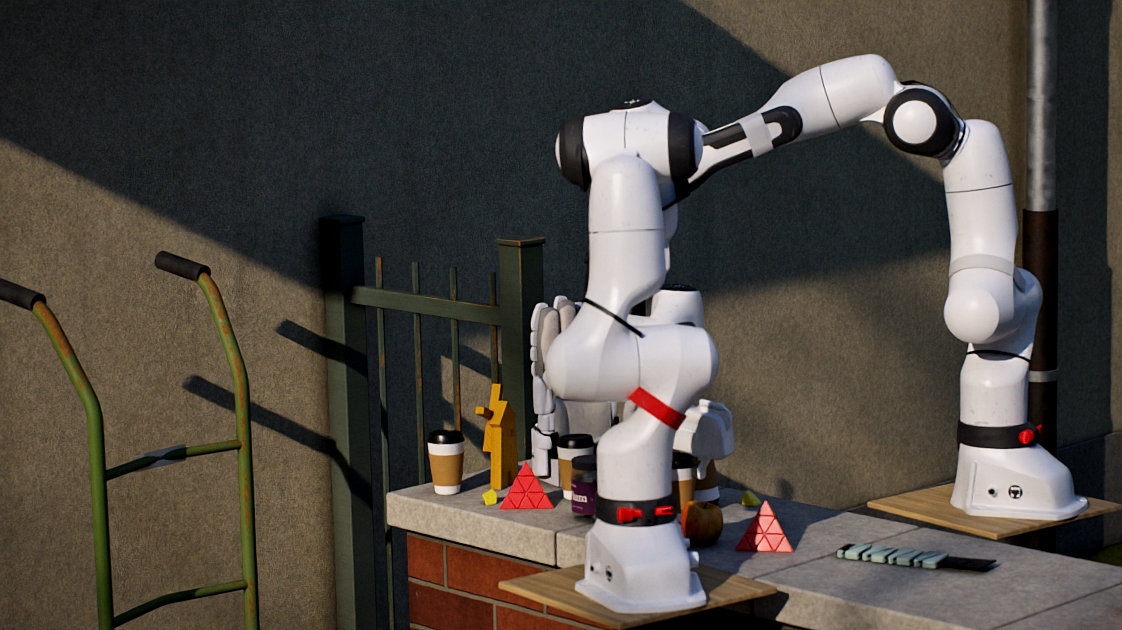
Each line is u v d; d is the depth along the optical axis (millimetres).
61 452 4712
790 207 6083
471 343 5404
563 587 3783
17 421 4639
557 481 4466
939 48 6422
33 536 4688
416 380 4960
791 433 6169
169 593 4917
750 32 5921
